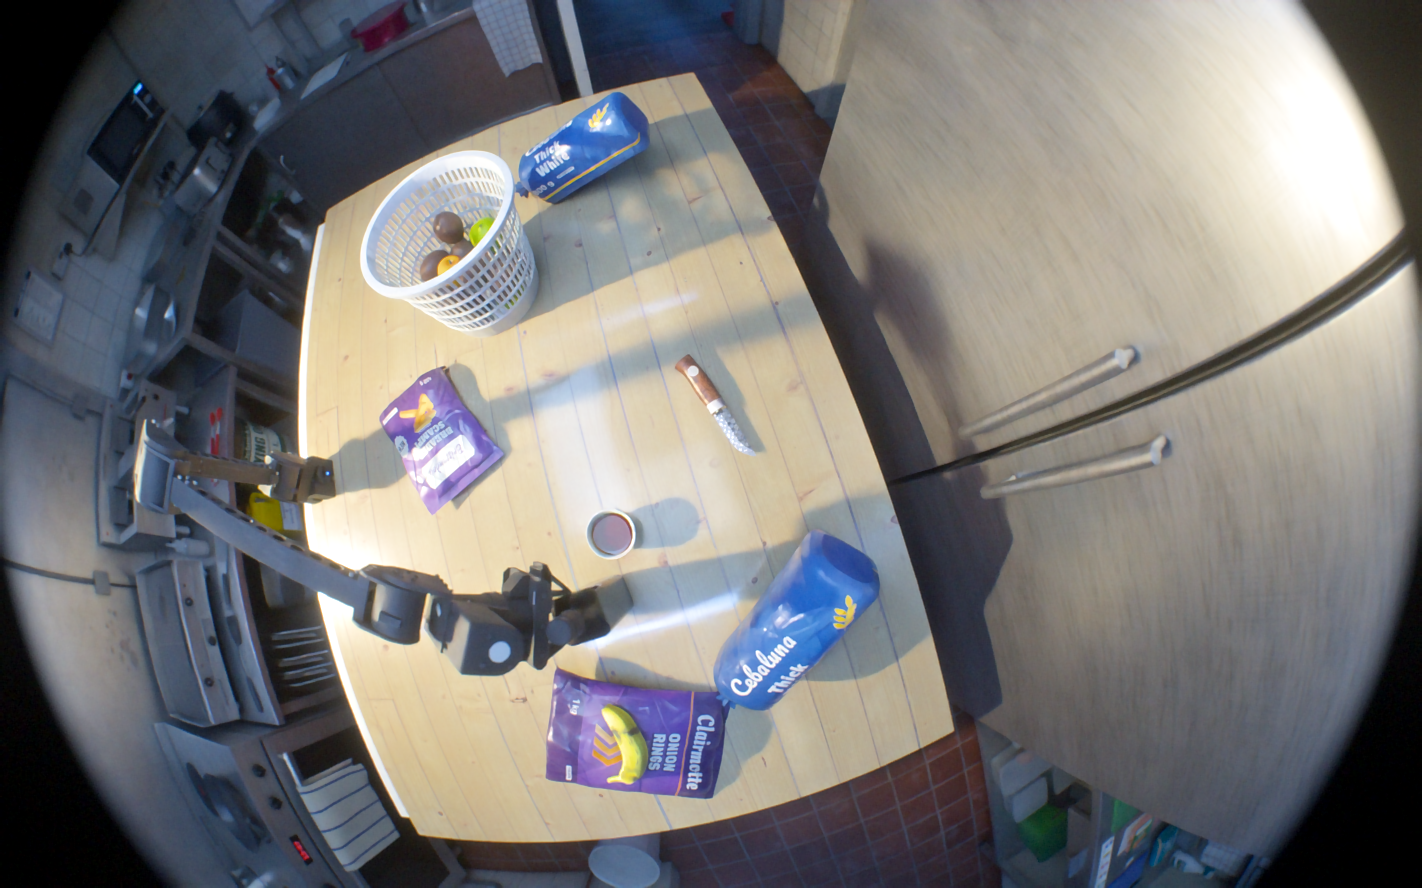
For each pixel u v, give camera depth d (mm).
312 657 1101
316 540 719
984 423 566
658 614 707
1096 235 332
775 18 1906
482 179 682
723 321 838
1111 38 186
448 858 948
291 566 314
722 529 744
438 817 569
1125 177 263
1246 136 106
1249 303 169
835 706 662
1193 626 258
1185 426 276
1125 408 401
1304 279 98
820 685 673
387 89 1265
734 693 572
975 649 813
